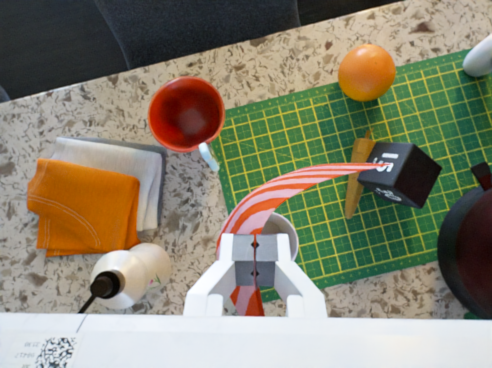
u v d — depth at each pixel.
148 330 0.118
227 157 0.558
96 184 0.534
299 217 0.542
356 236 0.535
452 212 0.521
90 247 0.542
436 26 0.570
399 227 0.534
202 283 0.141
